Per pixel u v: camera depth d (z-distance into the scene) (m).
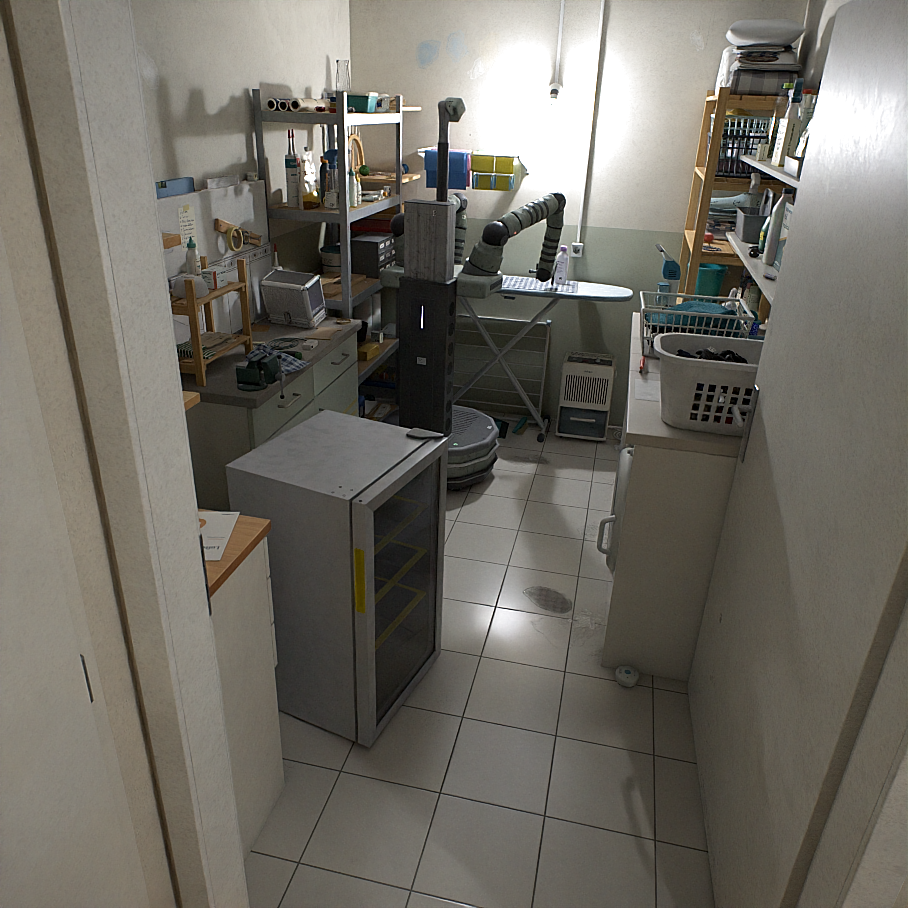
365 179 3.947
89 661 1.110
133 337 1.005
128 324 0.991
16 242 0.896
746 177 3.303
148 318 1.031
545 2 3.764
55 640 0.996
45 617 0.971
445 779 2.165
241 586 1.686
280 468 2.042
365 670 2.114
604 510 3.645
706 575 2.382
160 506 1.119
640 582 2.447
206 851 1.422
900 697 0.991
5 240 0.880
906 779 0.977
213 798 1.421
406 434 2.266
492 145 4.100
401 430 2.307
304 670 2.234
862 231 1.352
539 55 3.868
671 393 2.236
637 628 2.524
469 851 1.959
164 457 1.113
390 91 4.103
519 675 2.570
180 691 1.249
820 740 1.270
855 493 1.242
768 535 1.742
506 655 2.661
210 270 2.586
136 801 1.313
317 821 2.024
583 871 1.920
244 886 1.625
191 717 1.296
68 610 1.013
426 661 2.534
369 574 1.985
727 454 2.201
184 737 1.281
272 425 2.637
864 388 1.256
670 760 2.258
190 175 2.755
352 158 4.091
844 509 1.283
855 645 1.170
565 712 2.421
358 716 2.205
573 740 2.315
